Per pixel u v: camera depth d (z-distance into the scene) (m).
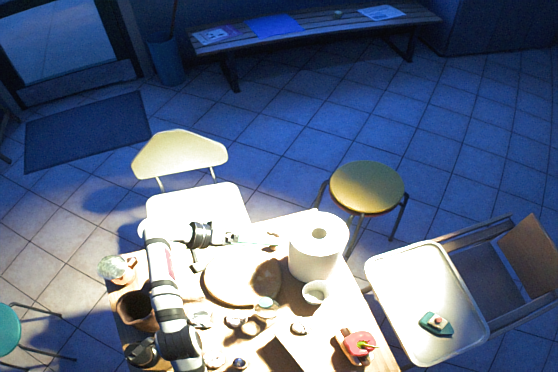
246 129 2.542
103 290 1.933
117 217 2.195
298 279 1.190
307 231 0.992
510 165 2.292
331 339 1.078
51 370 1.658
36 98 2.754
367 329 1.089
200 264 0.835
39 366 1.668
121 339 1.094
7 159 2.448
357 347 0.966
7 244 2.106
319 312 1.131
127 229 2.147
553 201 2.115
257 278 1.164
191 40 2.456
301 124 2.548
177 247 1.279
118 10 2.323
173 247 1.280
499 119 2.533
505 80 2.794
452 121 2.528
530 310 1.067
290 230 0.996
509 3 2.455
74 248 2.084
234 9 2.590
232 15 2.635
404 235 2.053
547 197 2.135
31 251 2.076
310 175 2.309
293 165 2.357
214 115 2.631
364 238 2.057
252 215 2.170
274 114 2.611
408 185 2.239
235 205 1.696
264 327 1.111
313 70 2.876
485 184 2.218
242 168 2.360
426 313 1.071
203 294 1.180
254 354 1.062
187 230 0.834
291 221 1.320
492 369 1.570
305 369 0.928
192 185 2.303
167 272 0.723
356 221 2.119
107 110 2.719
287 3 2.651
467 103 2.632
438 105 2.622
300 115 2.597
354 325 1.100
